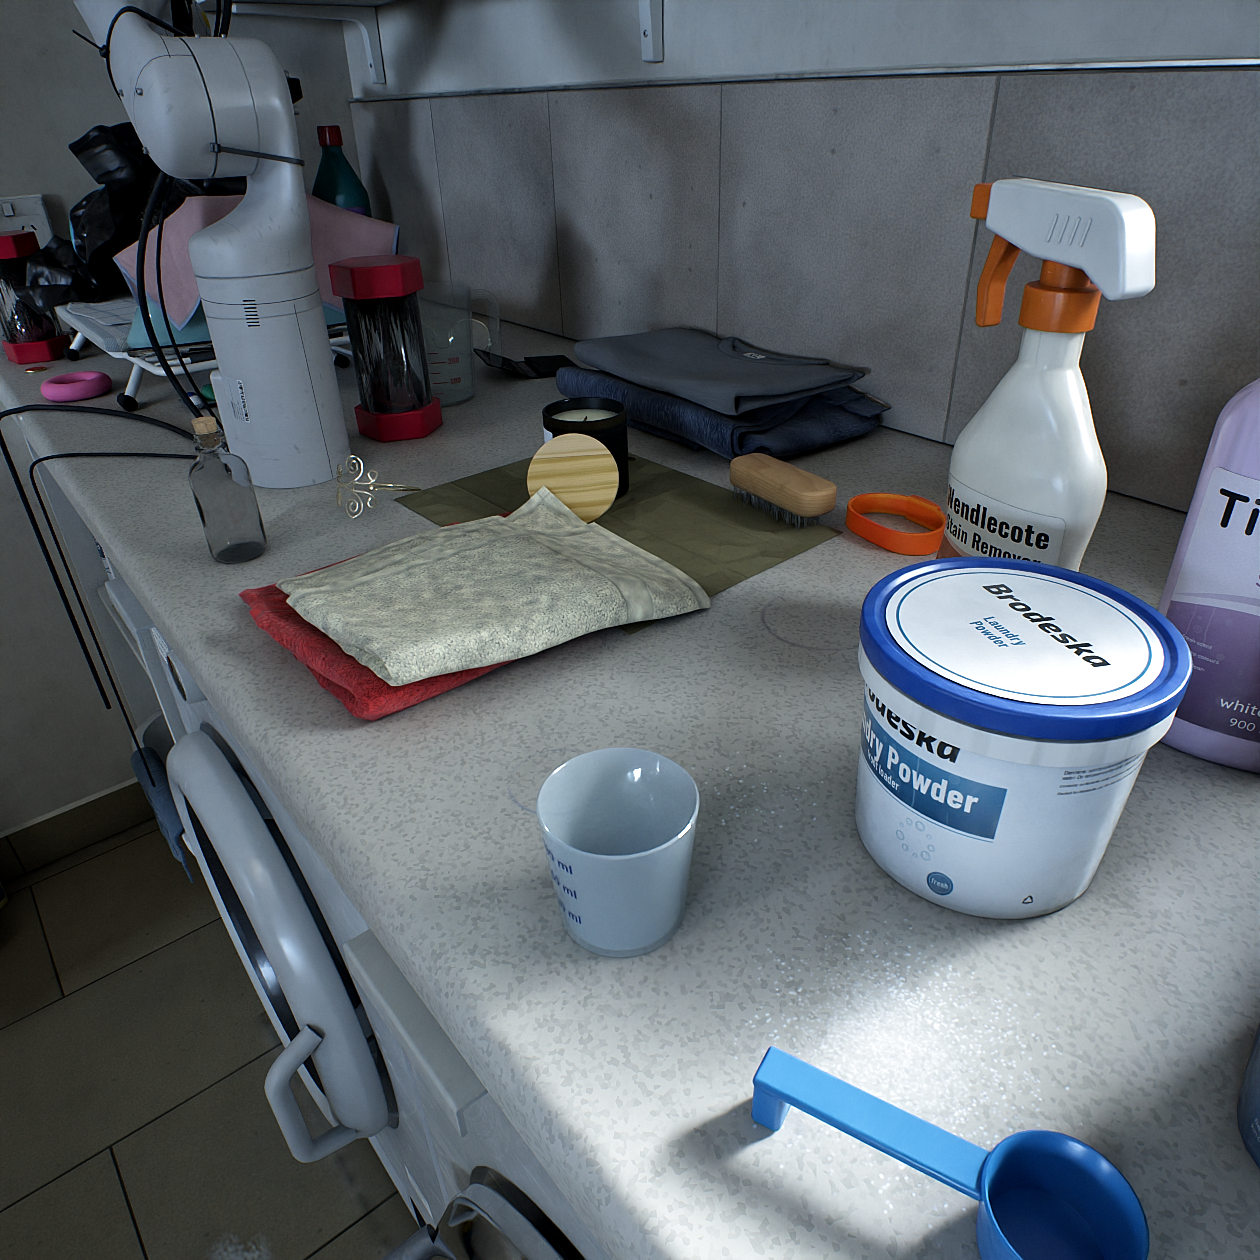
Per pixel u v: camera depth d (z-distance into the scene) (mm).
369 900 366
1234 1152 262
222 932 1456
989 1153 241
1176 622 404
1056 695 292
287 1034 989
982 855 324
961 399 778
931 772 318
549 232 1150
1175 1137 267
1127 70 595
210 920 1478
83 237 1092
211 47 600
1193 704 409
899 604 347
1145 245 373
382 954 495
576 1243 449
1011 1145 243
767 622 540
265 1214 1075
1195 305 611
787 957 328
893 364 819
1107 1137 267
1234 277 587
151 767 1430
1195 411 635
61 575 1435
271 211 656
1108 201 368
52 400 995
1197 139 575
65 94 1201
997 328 730
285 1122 720
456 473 770
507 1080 295
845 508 688
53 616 1451
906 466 764
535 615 486
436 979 328
